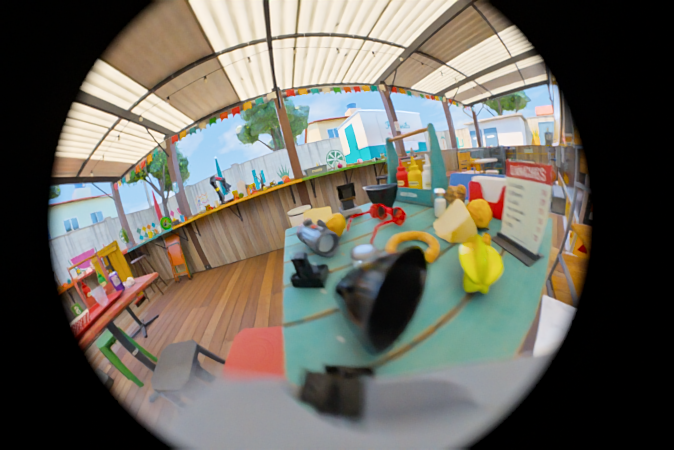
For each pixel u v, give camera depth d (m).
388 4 0.473
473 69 1.154
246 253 2.212
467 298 0.126
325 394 0.052
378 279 0.115
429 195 0.436
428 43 0.947
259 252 2.254
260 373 0.281
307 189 2.189
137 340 0.529
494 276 0.093
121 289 0.303
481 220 0.213
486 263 0.102
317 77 1.923
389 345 0.107
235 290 1.441
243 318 1.017
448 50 0.942
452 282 0.158
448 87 1.999
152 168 3.621
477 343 0.067
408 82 2.213
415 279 0.169
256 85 1.688
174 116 1.353
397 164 0.639
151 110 0.927
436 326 0.116
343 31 0.949
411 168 0.521
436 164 0.401
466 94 2.246
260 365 0.309
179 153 4.897
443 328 0.107
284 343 0.154
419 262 0.166
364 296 0.113
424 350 0.096
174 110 1.262
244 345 0.385
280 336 0.422
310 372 0.069
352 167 1.843
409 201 0.548
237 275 1.769
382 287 0.197
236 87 1.547
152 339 0.622
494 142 4.055
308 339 0.156
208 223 1.970
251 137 7.723
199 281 1.755
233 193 1.641
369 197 0.544
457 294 0.136
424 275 0.160
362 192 2.378
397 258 0.185
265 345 0.386
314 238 0.333
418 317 0.137
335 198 2.310
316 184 2.200
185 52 0.560
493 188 0.225
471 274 0.117
